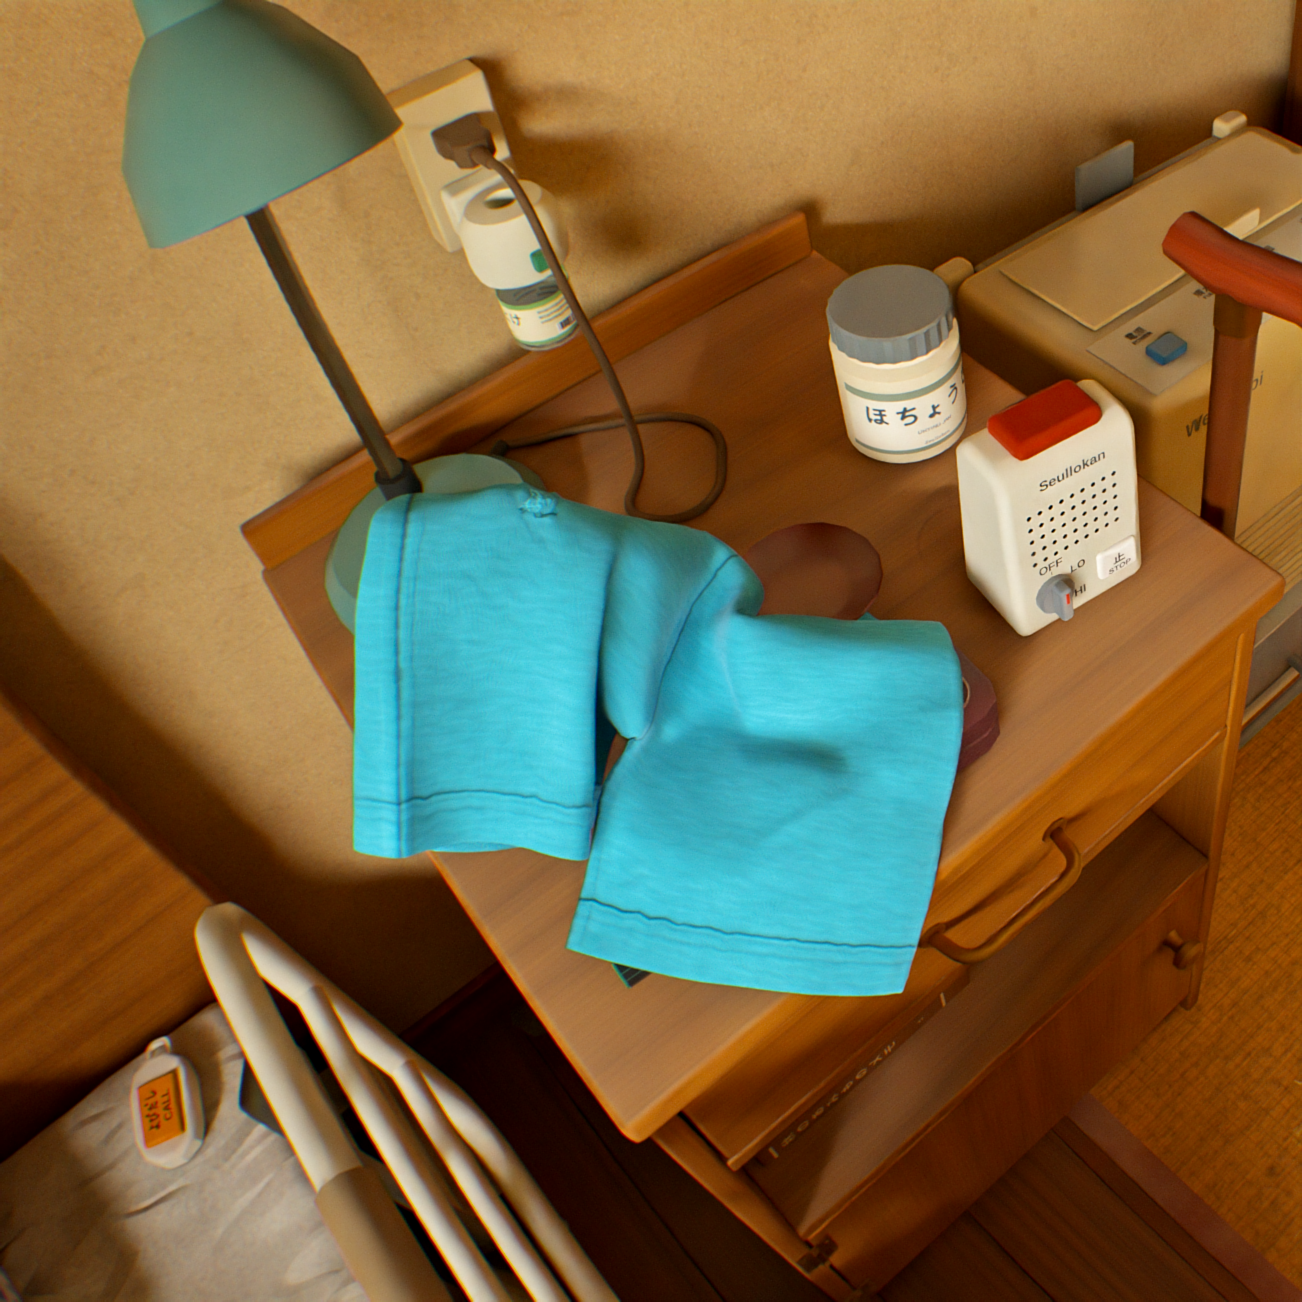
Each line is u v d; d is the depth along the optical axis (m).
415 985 1.018
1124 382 0.823
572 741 0.494
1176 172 0.972
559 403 0.758
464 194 0.643
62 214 0.517
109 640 0.651
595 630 0.495
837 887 0.527
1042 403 0.583
